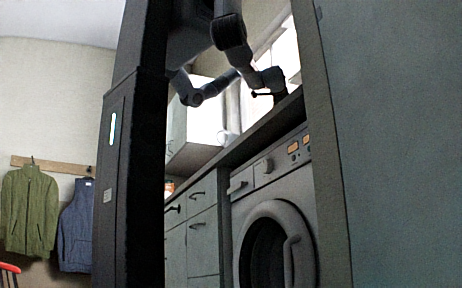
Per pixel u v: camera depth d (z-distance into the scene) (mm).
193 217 1686
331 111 875
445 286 519
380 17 748
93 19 3268
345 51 850
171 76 1561
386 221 677
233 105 2997
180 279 1760
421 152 623
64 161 3154
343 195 800
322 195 866
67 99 3353
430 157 603
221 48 1021
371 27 773
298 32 1047
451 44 571
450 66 573
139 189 892
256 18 2766
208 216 1524
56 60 3419
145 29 1068
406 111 666
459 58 554
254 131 1215
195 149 2980
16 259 2634
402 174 658
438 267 545
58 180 3072
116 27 3427
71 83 3422
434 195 583
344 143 821
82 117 3368
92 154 3299
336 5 896
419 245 594
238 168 1448
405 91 672
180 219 1856
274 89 1343
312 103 949
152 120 981
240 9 1064
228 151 1381
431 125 608
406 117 665
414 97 650
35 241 2644
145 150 938
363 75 787
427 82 623
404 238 629
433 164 594
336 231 803
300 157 1082
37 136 3101
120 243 840
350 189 784
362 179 755
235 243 1394
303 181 1060
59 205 3004
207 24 1194
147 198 902
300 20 1044
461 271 496
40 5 2922
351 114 811
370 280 686
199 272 1543
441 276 534
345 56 849
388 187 686
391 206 672
